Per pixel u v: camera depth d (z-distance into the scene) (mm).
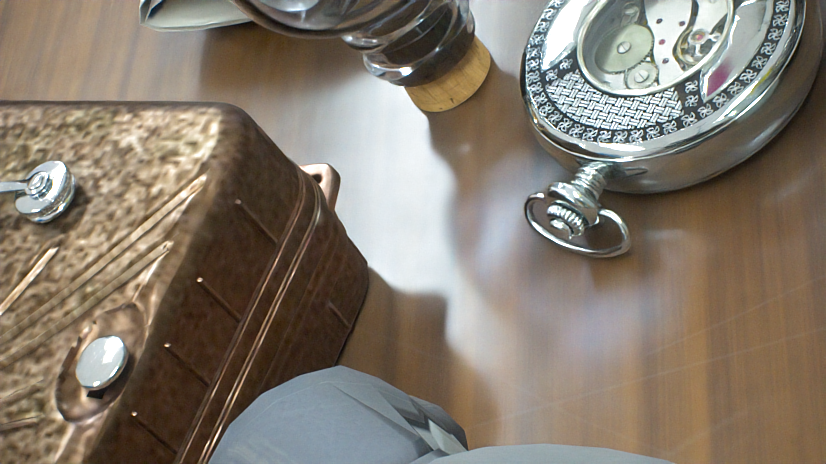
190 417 238
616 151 248
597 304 249
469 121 283
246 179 244
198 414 239
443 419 112
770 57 243
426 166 282
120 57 342
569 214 249
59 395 232
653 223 253
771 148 250
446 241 271
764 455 222
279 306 250
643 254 250
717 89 245
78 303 240
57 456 224
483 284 262
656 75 256
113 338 232
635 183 251
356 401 102
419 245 273
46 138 266
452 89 284
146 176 248
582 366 244
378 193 284
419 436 97
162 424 234
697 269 244
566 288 254
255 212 246
